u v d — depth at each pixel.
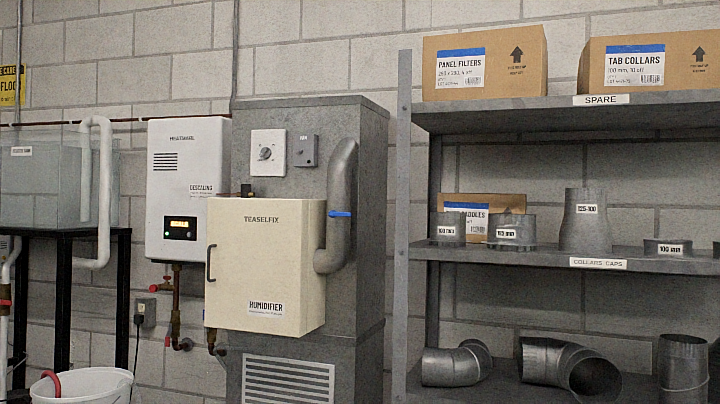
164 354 2.144
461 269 1.739
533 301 1.662
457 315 1.741
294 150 1.581
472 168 1.733
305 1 1.949
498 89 1.346
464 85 1.378
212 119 1.884
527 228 1.303
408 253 1.348
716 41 1.204
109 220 2.045
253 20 2.024
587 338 1.607
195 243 1.901
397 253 1.354
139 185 2.199
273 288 1.435
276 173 1.616
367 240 1.631
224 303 1.488
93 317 2.272
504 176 1.698
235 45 2.026
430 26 1.789
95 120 2.041
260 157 1.635
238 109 1.686
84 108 2.308
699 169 1.514
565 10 1.642
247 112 1.679
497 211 1.501
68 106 2.341
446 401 1.310
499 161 1.704
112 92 2.254
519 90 1.326
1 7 2.492
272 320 1.435
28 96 2.424
